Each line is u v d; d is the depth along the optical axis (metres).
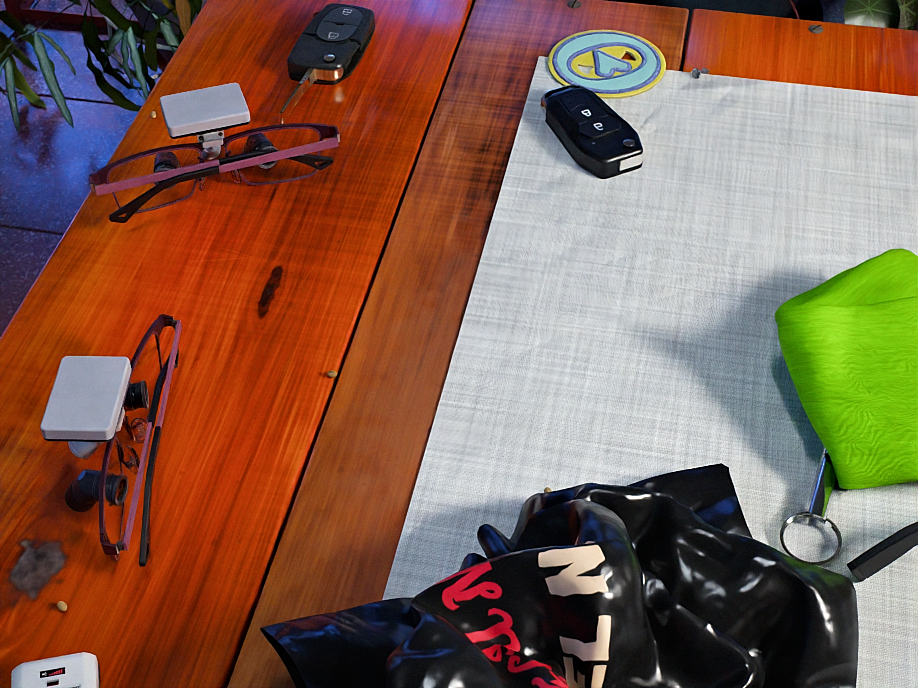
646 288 0.768
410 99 0.896
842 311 0.682
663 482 0.656
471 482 0.673
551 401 0.710
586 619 0.538
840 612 0.581
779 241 0.794
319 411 0.708
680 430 0.695
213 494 0.672
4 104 2.177
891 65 0.917
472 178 0.839
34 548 0.650
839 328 0.678
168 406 0.712
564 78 0.903
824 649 0.576
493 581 0.546
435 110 0.888
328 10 0.942
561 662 0.550
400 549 0.646
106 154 2.086
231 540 0.652
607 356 0.732
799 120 0.874
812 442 0.689
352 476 0.678
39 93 2.197
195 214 0.818
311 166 0.821
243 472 0.681
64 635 0.617
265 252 0.794
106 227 0.810
